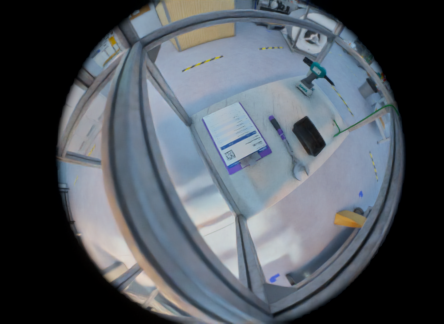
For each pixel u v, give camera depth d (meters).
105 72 0.097
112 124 0.053
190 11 0.490
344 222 0.485
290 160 0.483
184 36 0.821
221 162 0.487
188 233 0.058
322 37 0.572
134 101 0.063
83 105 0.100
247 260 0.168
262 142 0.497
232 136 0.504
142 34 1.281
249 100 0.550
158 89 0.261
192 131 0.544
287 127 0.517
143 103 0.079
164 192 0.063
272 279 0.509
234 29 0.969
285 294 0.054
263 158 0.487
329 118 0.532
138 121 0.062
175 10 0.397
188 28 0.135
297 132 0.461
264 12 0.128
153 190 0.051
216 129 0.513
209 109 0.541
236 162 0.481
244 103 0.546
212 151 0.497
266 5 0.822
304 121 0.507
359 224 0.344
